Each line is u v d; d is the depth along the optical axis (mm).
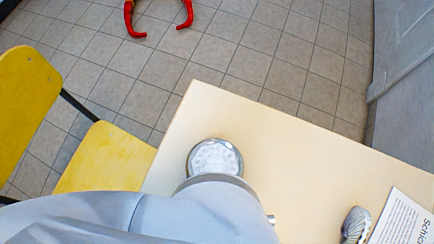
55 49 1333
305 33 1424
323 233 349
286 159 391
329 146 400
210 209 128
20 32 1385
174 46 1351
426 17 890
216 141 360
